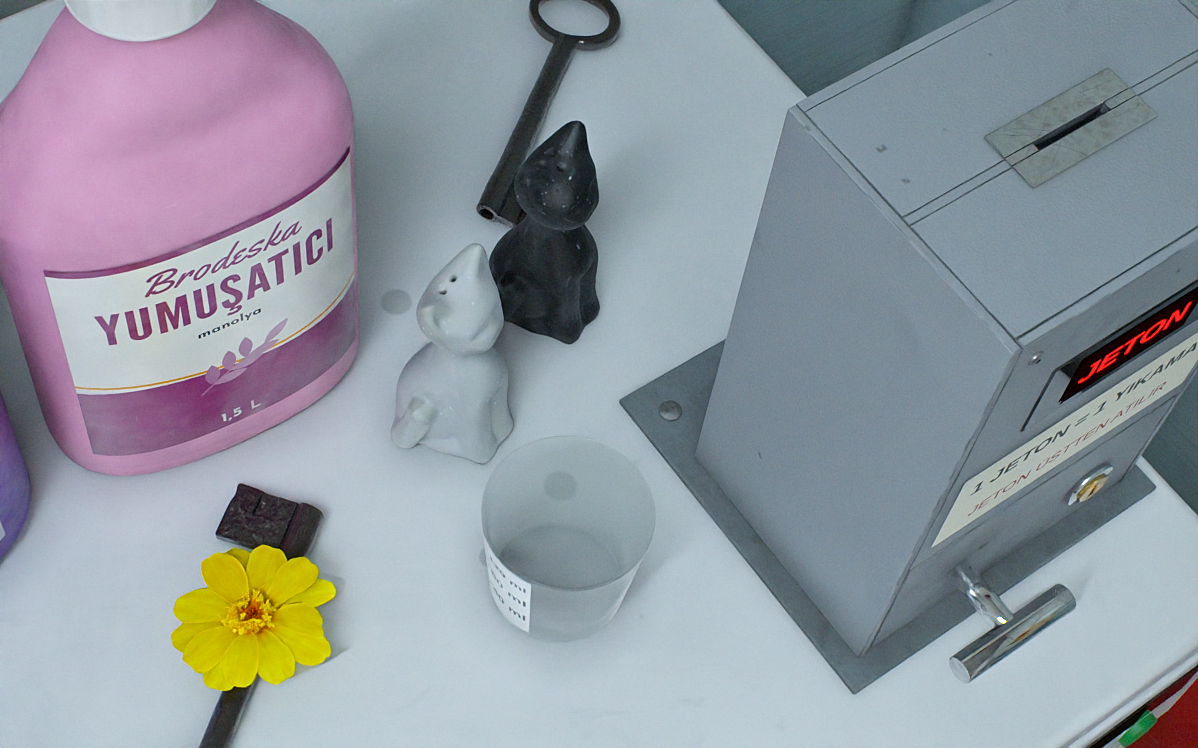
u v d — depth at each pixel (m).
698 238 0.877
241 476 0.792
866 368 0.654
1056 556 0.804
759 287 0.691
